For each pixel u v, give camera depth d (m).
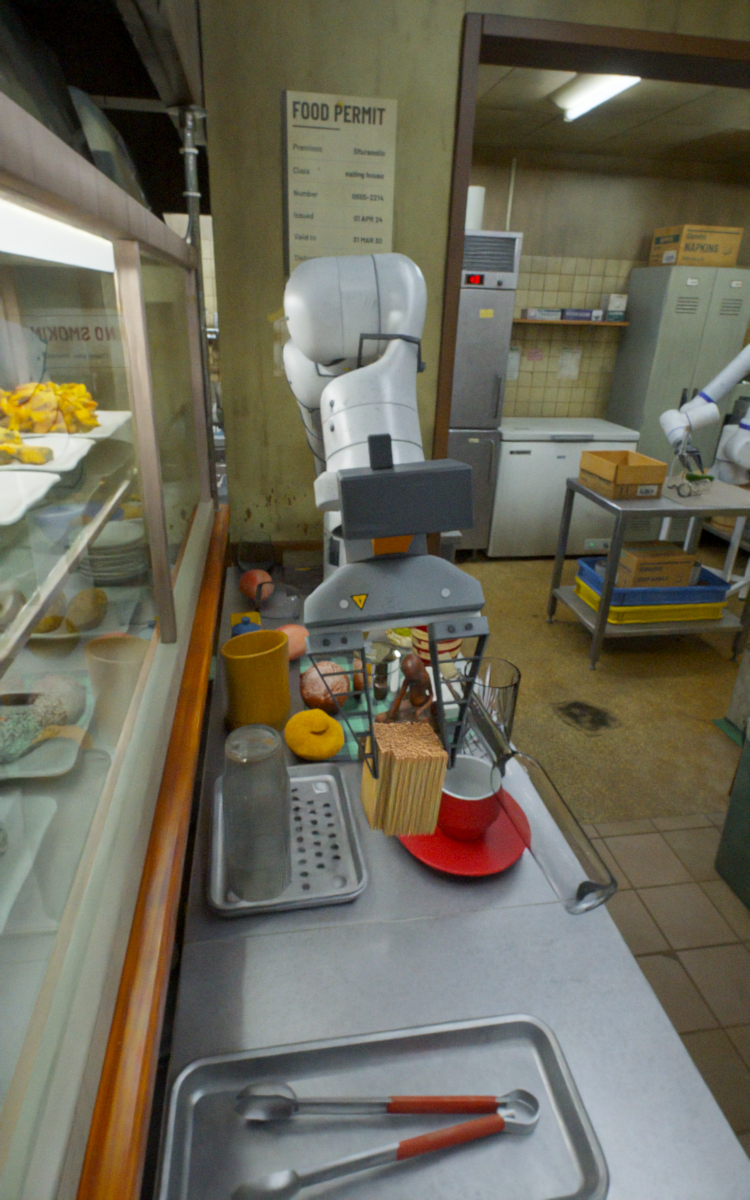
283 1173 0.434
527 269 4.151
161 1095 0.646
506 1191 0.455
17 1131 0.268
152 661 0.610
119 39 2.123
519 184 3.947
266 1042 0.542
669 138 3.535
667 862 1.979
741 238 4.274
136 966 0.409
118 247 0.522
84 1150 0.317
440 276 1.321
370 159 1.218
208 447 1.239
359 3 1.123
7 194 0.292
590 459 2.962
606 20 1.186
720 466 3.484
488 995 0.585
